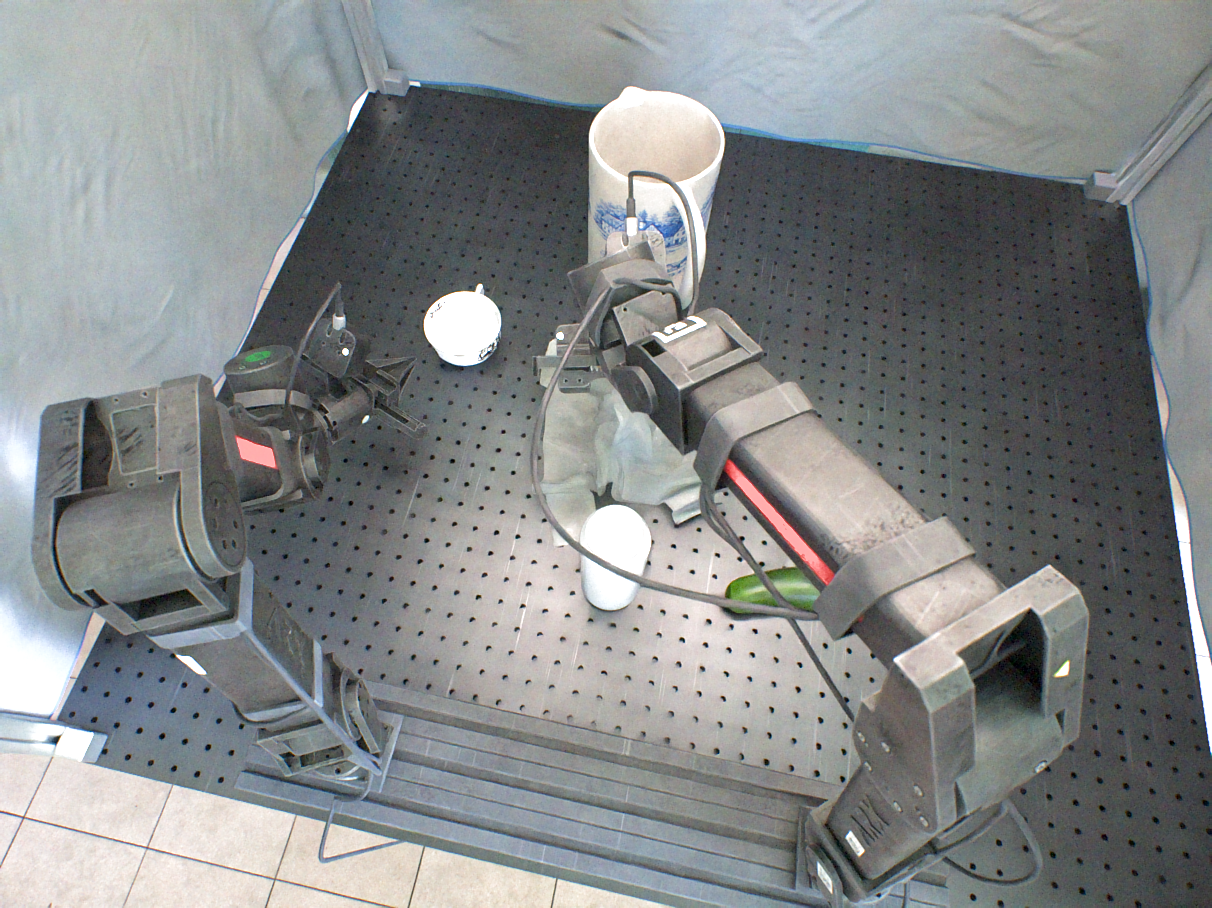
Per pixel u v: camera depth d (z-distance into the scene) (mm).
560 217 1025
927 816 324
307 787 670
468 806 663
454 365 917
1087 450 867
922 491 848
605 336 502
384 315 951
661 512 831
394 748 685
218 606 400
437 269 984
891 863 457
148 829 1376
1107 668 756
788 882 637
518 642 767
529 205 1035
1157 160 967
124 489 403
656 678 751
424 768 676
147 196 725
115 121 669
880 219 1025
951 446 869
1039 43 902
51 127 607
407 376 819
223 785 706
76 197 647
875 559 320
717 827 662
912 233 1013
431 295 965
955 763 303
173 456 382
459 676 752
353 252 1002
